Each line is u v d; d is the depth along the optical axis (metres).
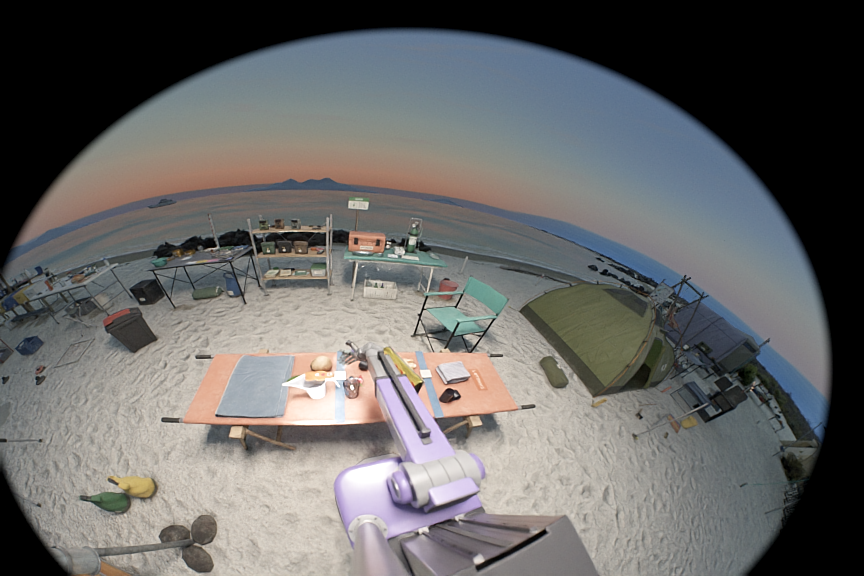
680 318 4.726
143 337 1.571
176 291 2.442
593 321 2.327
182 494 0.908
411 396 0.569
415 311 2.808
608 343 2.119
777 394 7.610
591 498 1.305
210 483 1.018
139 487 0.732
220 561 0.699
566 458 1.568
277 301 2.530
